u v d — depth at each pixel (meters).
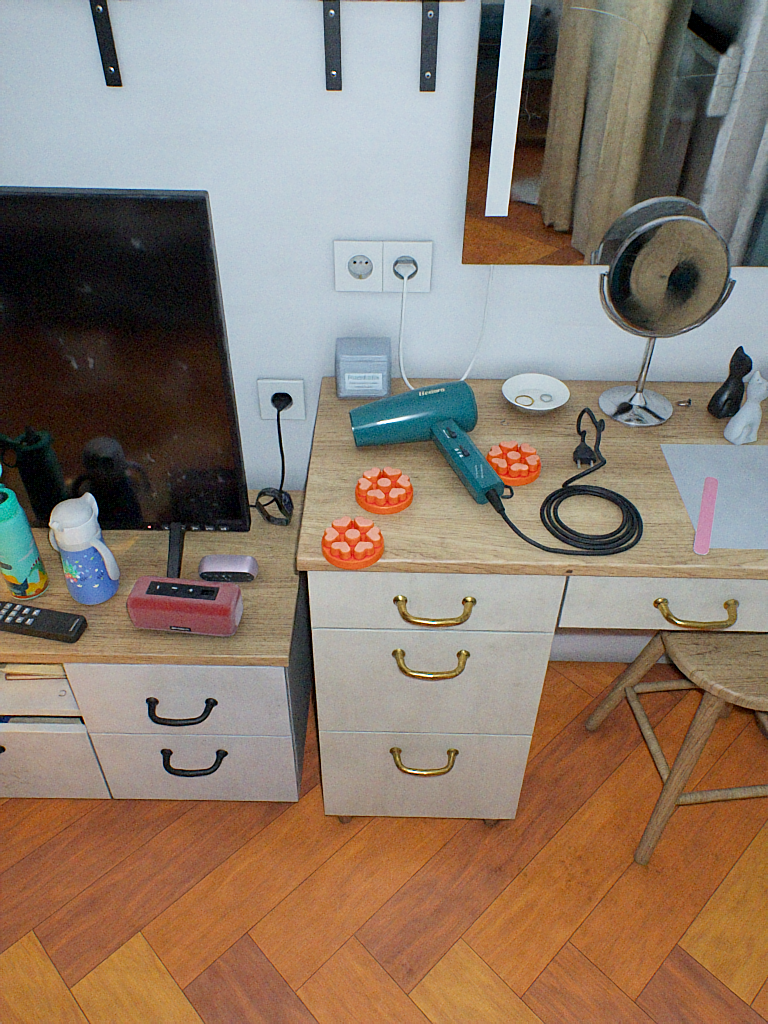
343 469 1.228
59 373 1.191
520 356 1.402
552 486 1.200
